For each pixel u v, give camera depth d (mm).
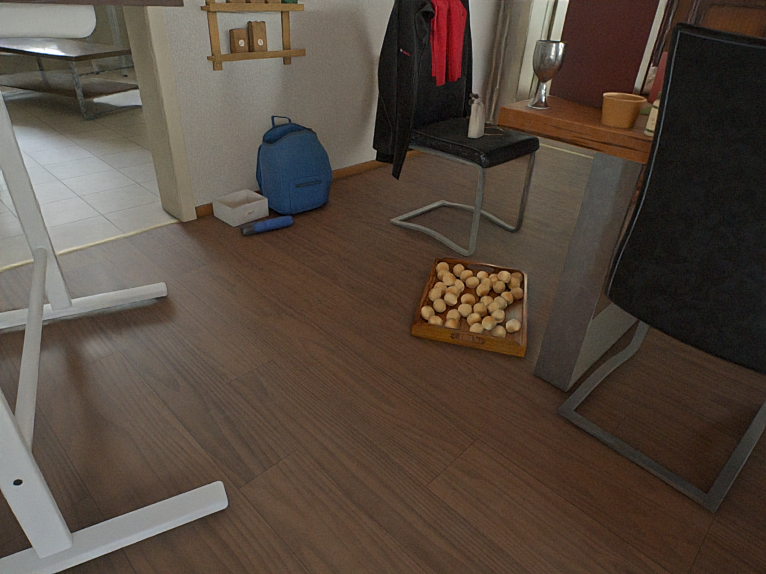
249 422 1326
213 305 1777
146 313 1718
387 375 1508
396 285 1952
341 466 1222
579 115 1198
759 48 787
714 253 972
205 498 1085
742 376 1583
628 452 1279
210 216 2411
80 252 2054
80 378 1436
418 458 1253
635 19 1143
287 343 1616
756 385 1550
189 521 1062
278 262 2062
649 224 1057
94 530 1012
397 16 1952
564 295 1366
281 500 1135
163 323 1674
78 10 583
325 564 1017
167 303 1774
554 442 1318
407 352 1606
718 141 892
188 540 1046
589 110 1253
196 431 1292
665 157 982
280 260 2077
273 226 2294
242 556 1023
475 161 1962
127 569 990
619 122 1105
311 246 2196
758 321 959
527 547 1068
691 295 1030
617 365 1547
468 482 1200
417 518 1114
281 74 2407
